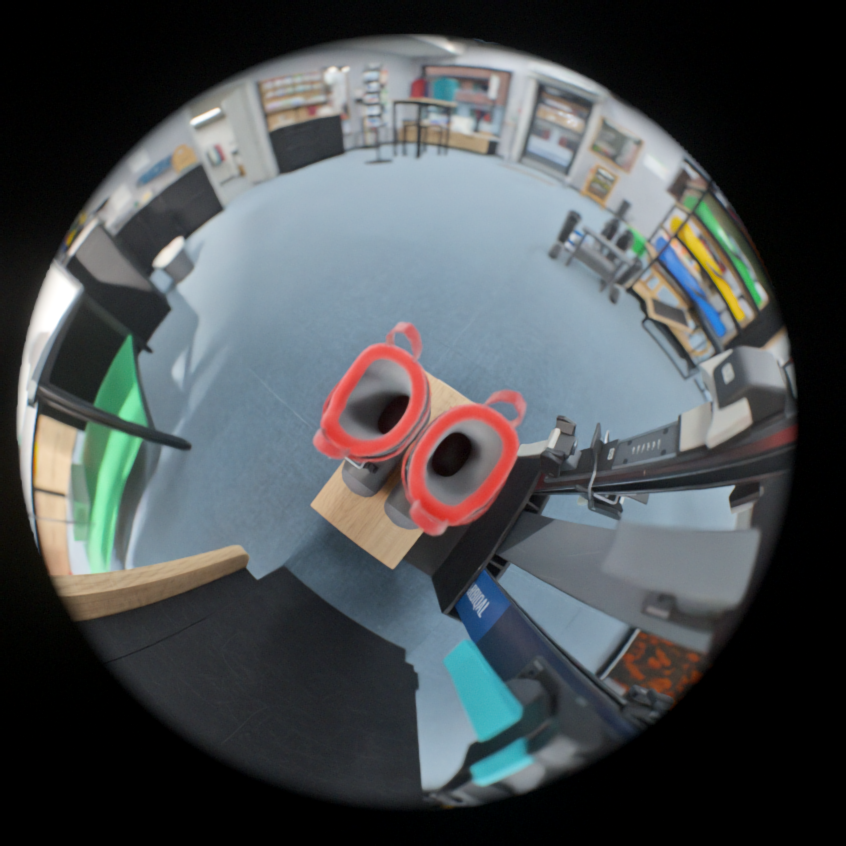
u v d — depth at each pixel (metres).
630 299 0.942
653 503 0.590
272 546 0.566
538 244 1.005
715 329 0.432
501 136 1.658
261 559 0.551
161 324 0.845
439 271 0.868
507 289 0.851
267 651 0.229
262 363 0.735
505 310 0.812
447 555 0.545
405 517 0.410
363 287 0.833
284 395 0.700
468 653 0.120
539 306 0.832
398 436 0.244
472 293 0.832
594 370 0.751
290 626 0.337
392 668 0.365
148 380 0.729
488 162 1.839
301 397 0.698
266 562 0.550
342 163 1.651
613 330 0.830
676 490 0.123
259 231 1.061
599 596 0.122
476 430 0.276
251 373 0.724
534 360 0.750
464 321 0.787
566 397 0.712
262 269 0.903
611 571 0.077
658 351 0.828
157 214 0.638
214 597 0.256
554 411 0.696
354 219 1.026
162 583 0.152
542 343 0.773
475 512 0.235
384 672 0.338
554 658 0.105
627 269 0.711
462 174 1.433
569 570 0.187
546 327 0.798
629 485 0.200
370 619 0.514
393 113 0.983
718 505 0.523
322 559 0.564
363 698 0.226
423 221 1.013
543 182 1.703
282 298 0.827
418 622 0.513
